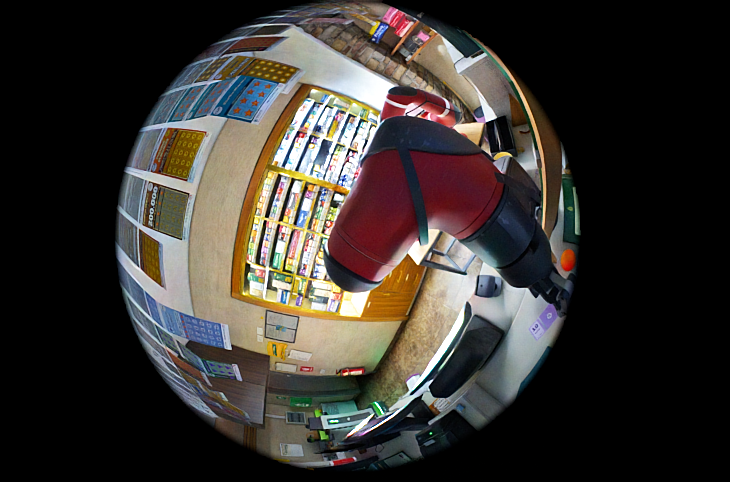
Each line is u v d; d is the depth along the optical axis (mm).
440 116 468
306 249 1360
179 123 330
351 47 568
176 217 139
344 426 827
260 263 1241
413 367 1335
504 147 337
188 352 122
